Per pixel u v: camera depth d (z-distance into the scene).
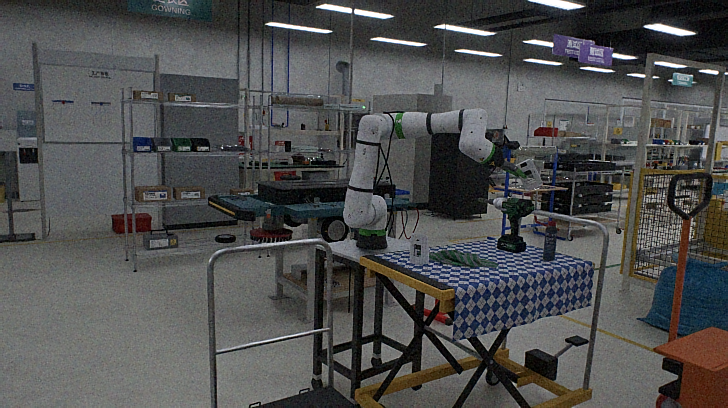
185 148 4.830
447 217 8.037
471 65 13.101
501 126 13.971
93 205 5.898
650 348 3.440
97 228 6.395
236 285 4.421
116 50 8.799
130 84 5.919
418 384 2.587
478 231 7.055
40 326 3.437
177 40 9.296
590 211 6.923
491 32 9.202
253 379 2.843
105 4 8.619
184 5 5.940
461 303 1.931
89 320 3.565
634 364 3.195
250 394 2.687
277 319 3.705
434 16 12.271
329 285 2.227
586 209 7.243
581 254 5.966
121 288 4.239
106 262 4.959
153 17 9.034
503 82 13.784
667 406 2.513
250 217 3.266
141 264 4.935
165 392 2.677
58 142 5.616
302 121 10.822
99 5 8.574
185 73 9.447
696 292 3.574
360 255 2.466
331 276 2.227
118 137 5.928
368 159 2.375
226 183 6.732
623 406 2.703
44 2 8.168
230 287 4.363
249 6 9.852
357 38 11.247
